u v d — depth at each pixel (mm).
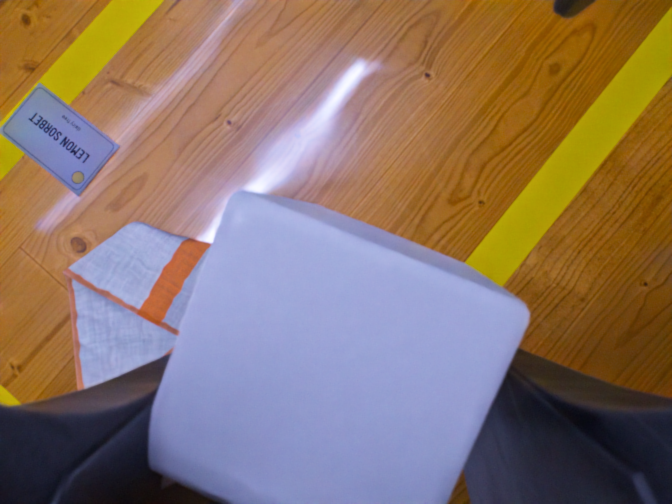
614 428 56
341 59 347
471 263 332
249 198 69
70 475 54
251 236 69
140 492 71
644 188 333
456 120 341
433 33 347
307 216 69
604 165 335
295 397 69
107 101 348
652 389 321
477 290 65
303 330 69
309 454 70
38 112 347
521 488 83
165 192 341
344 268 67
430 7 349
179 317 324
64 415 54
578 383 77
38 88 349
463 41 346
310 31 349
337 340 68
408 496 68
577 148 337
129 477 67
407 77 344
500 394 91
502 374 66
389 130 341
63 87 350
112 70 350
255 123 344
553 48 344
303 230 68
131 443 68
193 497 94
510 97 341
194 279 321
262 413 70
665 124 337
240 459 71
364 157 340
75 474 54
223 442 71
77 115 346
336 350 68
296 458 70
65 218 342
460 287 65
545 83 342
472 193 336
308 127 343
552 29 345
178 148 344
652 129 337
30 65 352
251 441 71
